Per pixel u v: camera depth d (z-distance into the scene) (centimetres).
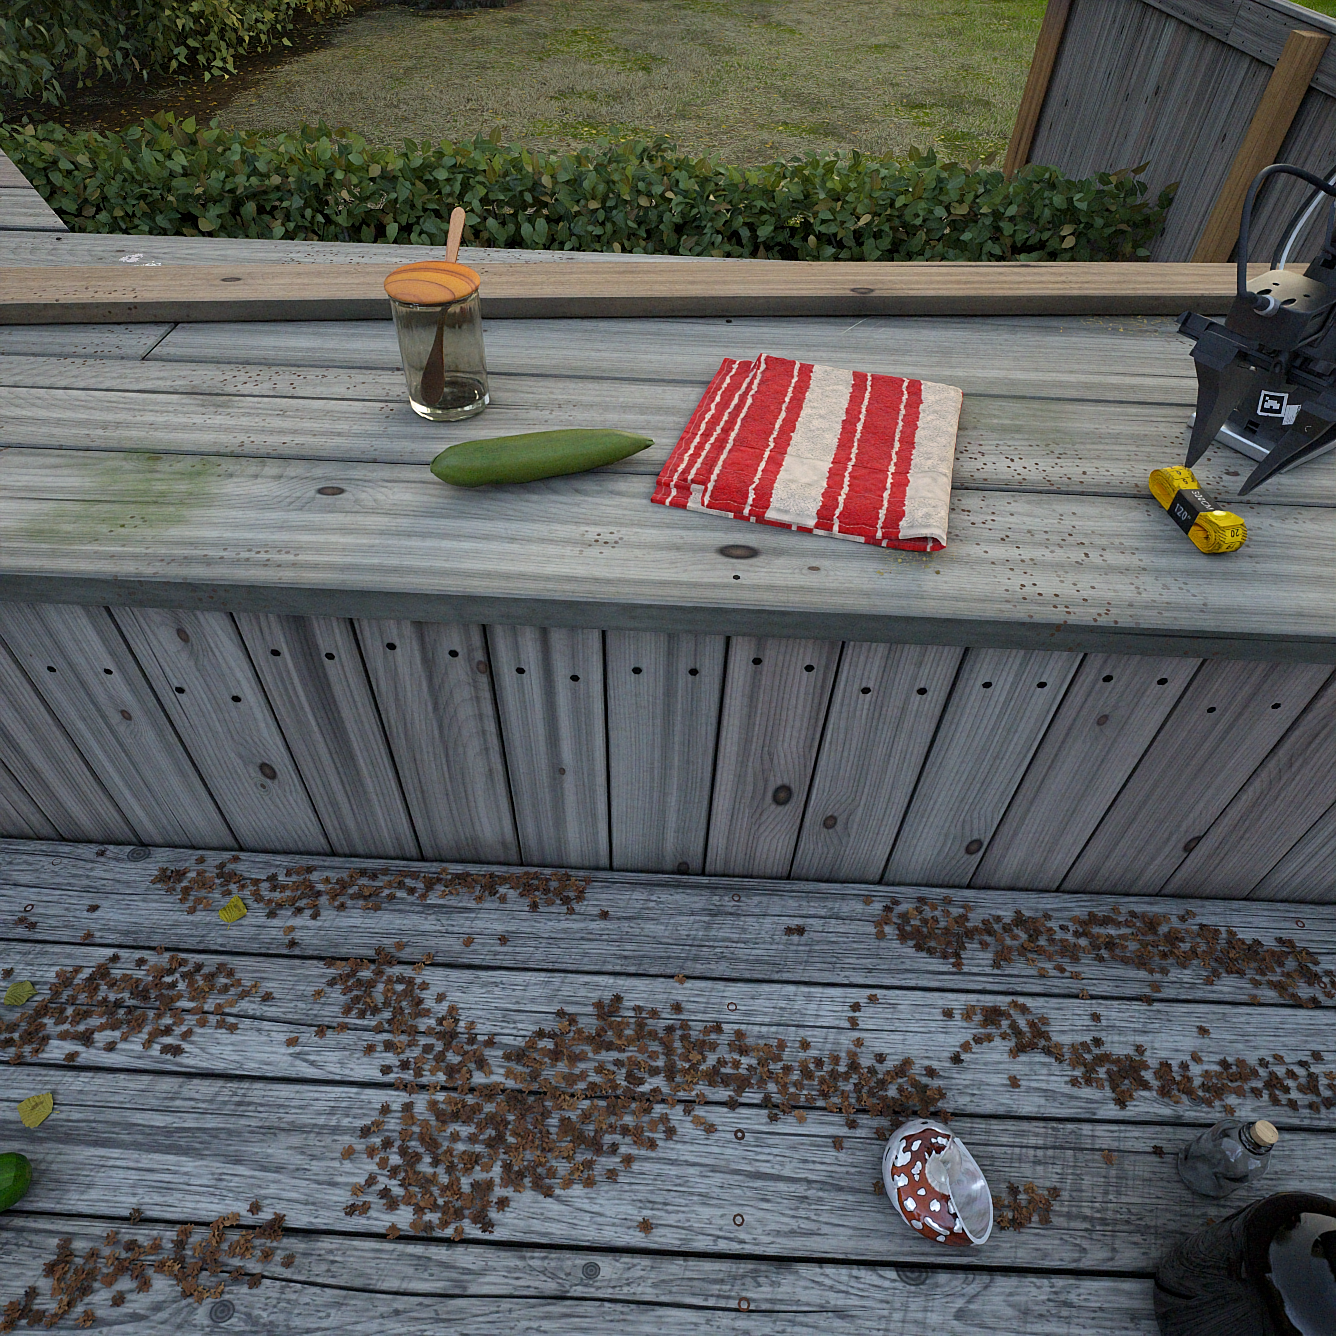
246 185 286.4
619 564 62.0
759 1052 74.1
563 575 61.0
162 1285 61.4
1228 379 63.1
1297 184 226.6
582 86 579.8
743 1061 73.6
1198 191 268.4
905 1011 77.0
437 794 80.2
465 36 670.0
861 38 701.6
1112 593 61.2
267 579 59.9
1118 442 76.0
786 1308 61.5
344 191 287.7
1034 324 93.5
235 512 65.3
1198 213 268.3
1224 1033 76.3
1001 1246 64.5
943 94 581.8
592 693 69.7
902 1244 64.5
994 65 649.6
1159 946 82.0
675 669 67.5
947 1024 76.3
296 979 77.6
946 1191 62.2
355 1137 68.7
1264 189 239.1
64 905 82.0
